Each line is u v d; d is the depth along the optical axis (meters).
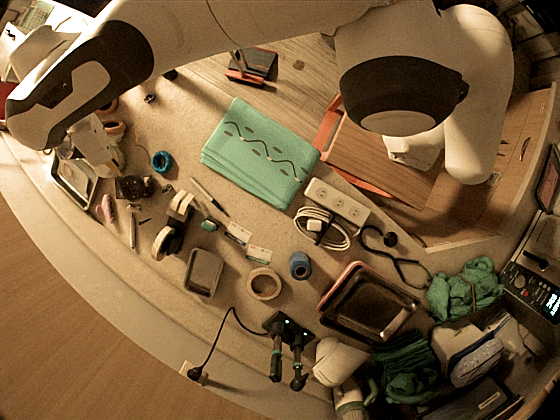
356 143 0.672
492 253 0.639
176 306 0.679
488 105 0.173
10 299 0.130
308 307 0.728
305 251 0.693
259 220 0.687
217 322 0.735
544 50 0.819
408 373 0.558
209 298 0.720
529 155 0.617
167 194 0.696
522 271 0.529
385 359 0.652
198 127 0.651
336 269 0.696
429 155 0.573
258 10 0.117
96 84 0.141
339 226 0.636
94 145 0.366
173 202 0.642
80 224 0.654
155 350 0.510
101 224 0.736
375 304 0.645
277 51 1.410
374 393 0.576
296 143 0.612
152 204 0.707
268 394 0.589
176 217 0.651
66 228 0.612
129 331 0.505
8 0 0.525
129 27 0.114
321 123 1.372
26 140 0.177
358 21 0.143
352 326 0.640
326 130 1.345
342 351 0.602
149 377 0.185
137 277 0.667
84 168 0.686
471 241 0.652
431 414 0.502
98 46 0.114
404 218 1.128
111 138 0.613
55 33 0.182
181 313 0.667
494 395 0.374
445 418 0.446
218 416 0.188
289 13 0.119
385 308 0.646
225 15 0.122
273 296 0.709
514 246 0.623
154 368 0.198
